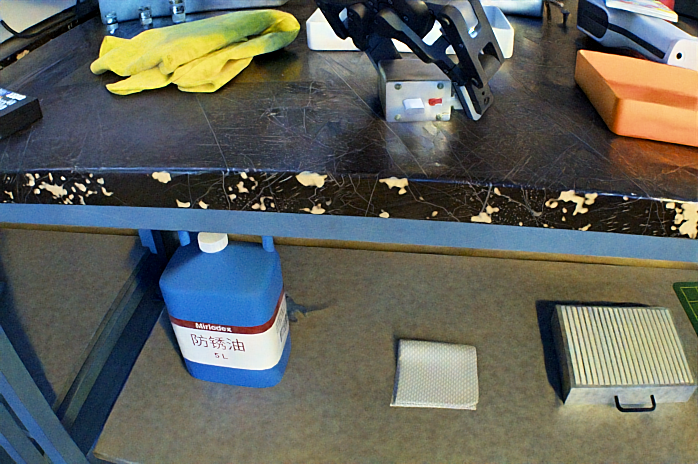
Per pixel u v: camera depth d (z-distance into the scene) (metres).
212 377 0.947
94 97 0.445
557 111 0.365
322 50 0.498
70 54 0.605
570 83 0.416
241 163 0.317
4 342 0.598
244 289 0.811
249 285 0.815
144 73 0.444
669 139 0.321
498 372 0.939
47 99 0.463
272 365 0.913
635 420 0.808
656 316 0.936
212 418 0.896
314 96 0.397
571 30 0.577
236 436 0.865
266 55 0.495
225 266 0.828
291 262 1.233
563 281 1.122
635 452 0.755
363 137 0.336
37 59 0.618
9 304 1.156
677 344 0.871
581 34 0.564
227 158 0.323
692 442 0.743
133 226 0.392
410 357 0.973
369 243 1.291
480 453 0.806
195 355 0.917
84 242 1.346
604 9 0.479
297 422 0.884
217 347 0.889
